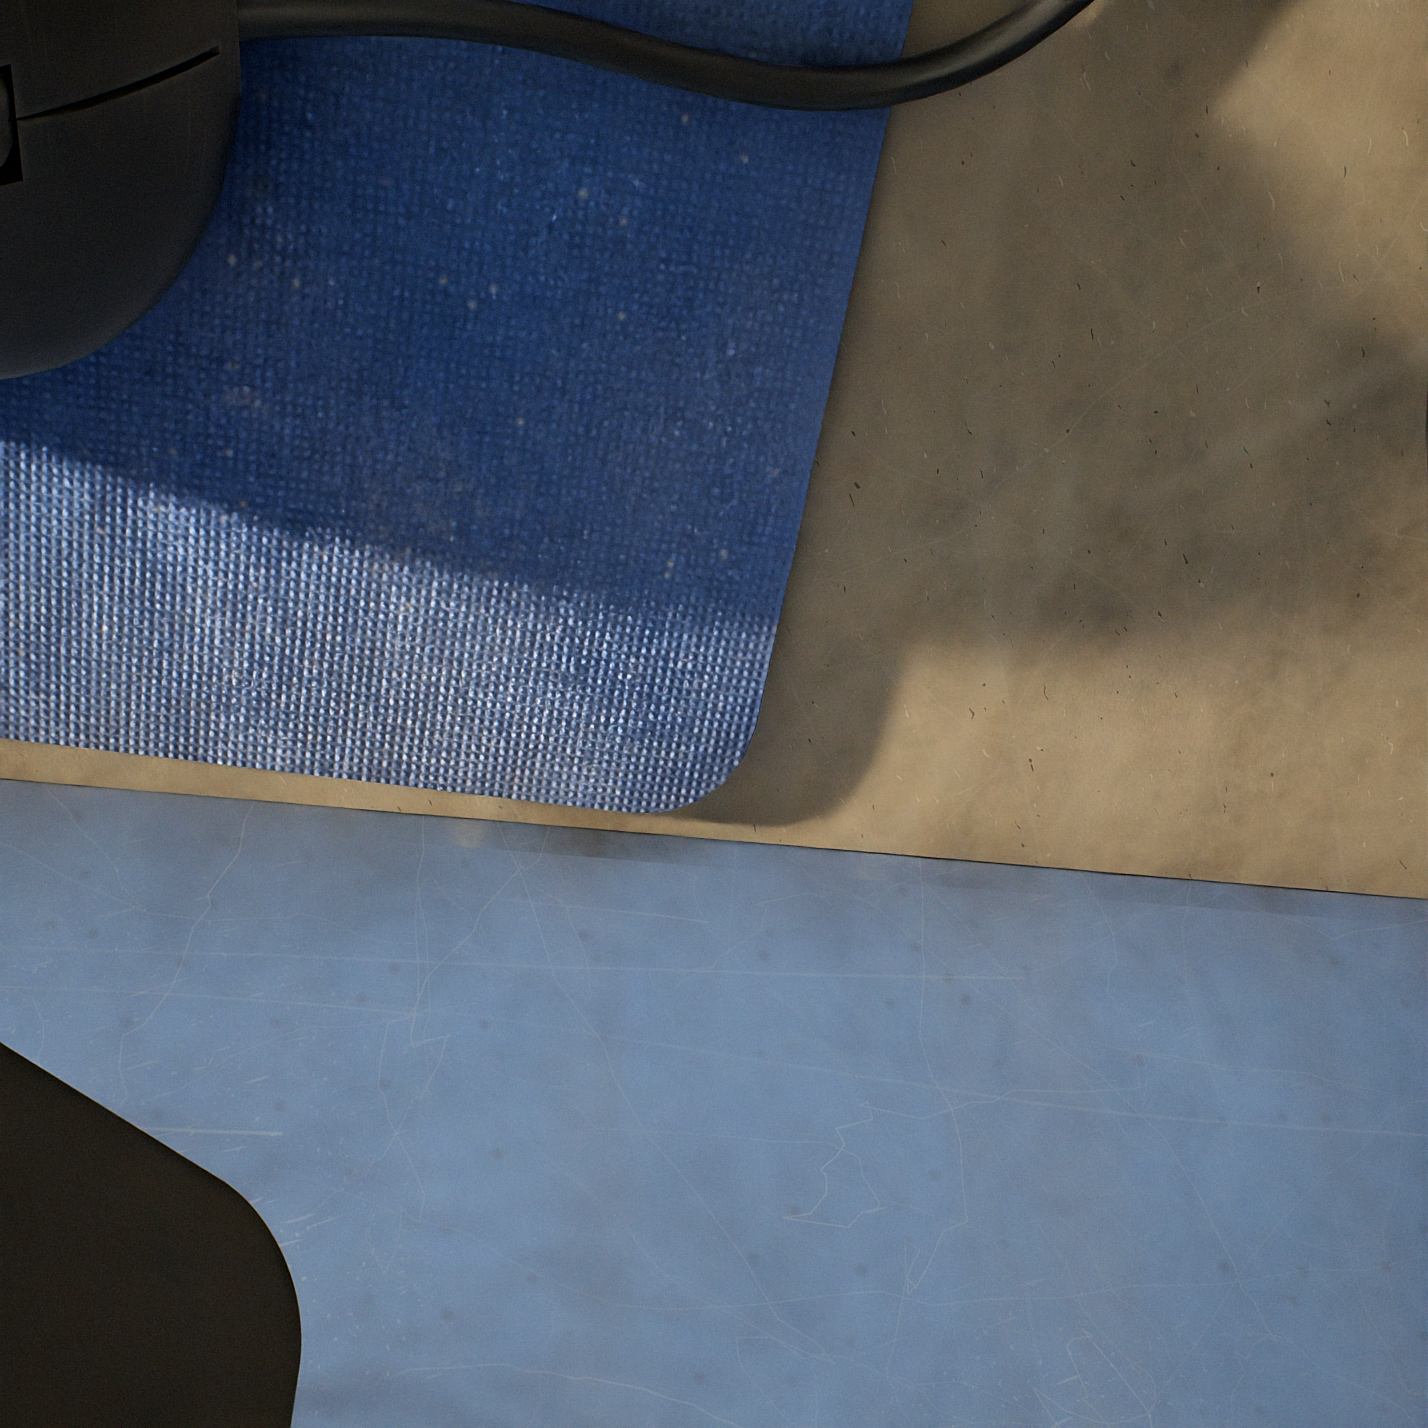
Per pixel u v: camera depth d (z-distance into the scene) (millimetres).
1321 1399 286
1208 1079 315
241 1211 101
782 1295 281
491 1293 274
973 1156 300
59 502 281
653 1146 292
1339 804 332
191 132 236
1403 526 306
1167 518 302
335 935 303
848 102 257
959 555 302
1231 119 271
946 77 258
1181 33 265
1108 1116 308
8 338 237
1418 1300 298
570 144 261
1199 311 285
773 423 284
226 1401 97
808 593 304
